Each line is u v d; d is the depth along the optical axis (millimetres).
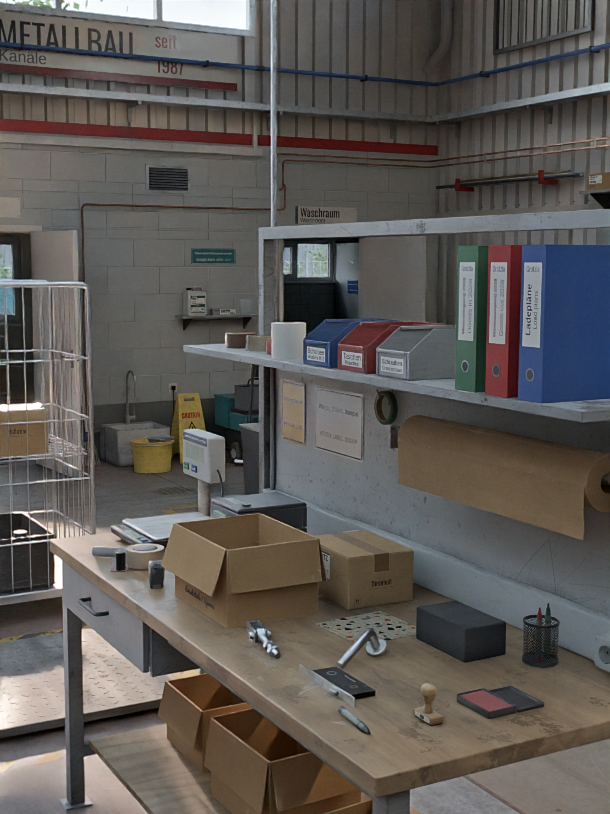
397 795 2095
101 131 10301
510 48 10820
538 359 2337
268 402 4056
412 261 11093
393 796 2091
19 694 4699
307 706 2375
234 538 3233
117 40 10267
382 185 11767
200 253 10887
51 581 5871
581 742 2281
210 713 3597
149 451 9879
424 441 2953
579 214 2602
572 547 2726
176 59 10468
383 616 2975
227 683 2593
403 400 3321
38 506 8566
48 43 9980
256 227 11139
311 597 2980
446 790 3989
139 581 3296
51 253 9719
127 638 3203
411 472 3014
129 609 3139
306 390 3827
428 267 12146
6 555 5746
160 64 10481
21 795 3947
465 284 2536
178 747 3780
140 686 4789
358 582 3036
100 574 3368
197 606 3031
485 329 2523
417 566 3247
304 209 11363
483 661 2646
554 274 2316
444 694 2444
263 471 4079
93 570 3411
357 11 11453
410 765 2100
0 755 4264
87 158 10273
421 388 2686
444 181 11967
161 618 2956
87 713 4511
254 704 2474
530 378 2362
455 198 11817
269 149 11116
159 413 10865
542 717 2324
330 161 11351
